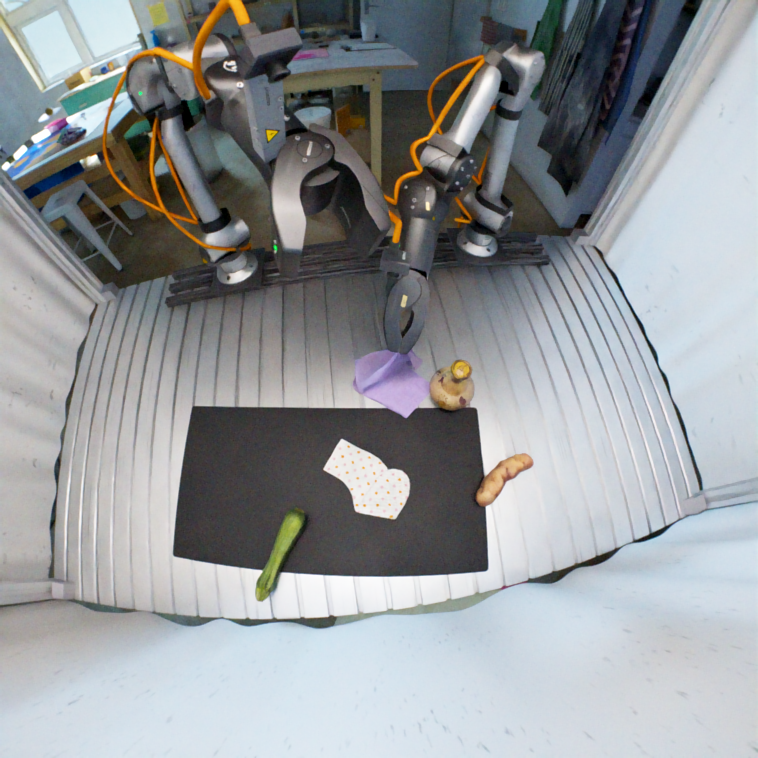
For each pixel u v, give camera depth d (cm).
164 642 34.8
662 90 39.1
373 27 145.7
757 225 33.5
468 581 49.6
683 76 33.7
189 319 72.0
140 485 55.8
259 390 65.0
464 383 57.1
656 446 58.1
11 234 43.7
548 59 131.8
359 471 57.3
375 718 17.5
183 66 20.9
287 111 24.8
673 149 46.0
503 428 60.8
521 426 62.1
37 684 15.8
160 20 189.7
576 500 54.6
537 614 33.7
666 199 53.6
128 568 48.8
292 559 51.2
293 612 47.6
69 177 152.7
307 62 129.0
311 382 65.0
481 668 24.8
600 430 60.1
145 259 183.2
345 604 48.3
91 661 23.8
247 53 13.5
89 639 28.2
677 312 58.5
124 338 70.4
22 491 44.4
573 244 82.9
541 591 41.5
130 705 16.8
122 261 184.4
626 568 40.8
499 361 66.7
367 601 48.6
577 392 63.7
